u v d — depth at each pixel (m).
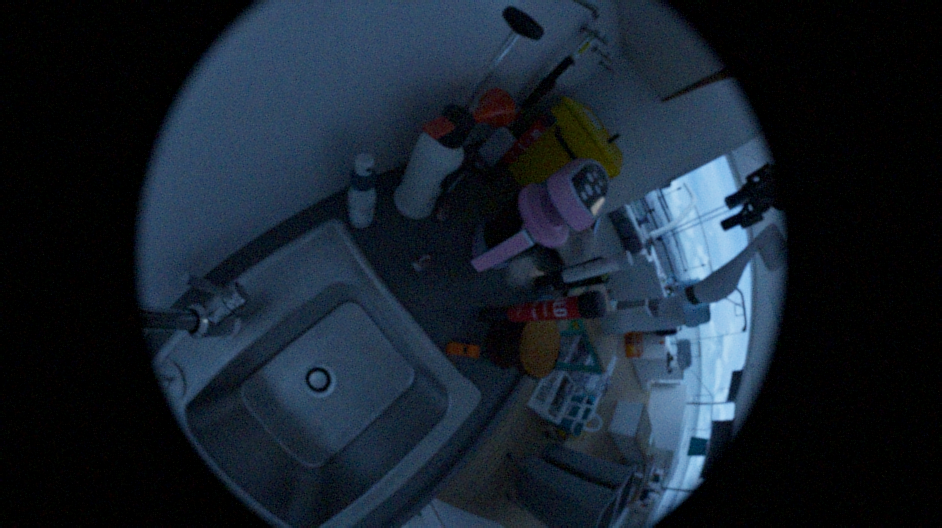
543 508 0.691
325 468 0.254
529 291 0.458
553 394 1.289
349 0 0.068
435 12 0.117
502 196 0.512
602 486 0.629
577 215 0.225
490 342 0.359
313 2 0.053
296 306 0.231
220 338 0.156
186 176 0.073
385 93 0.192
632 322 0.575
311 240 0.266
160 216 0.061
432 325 0.326
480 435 0.286
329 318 0.397
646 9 0.092
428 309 0.331
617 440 1.779
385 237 0.331
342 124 0.191
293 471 0.204
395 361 0.440
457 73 0.228
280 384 0.294
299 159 0.186
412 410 0.342
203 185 0.096
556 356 0.314
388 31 0.116
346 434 0.325
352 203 0.245
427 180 0.269
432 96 0.249
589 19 0.190
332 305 0.376
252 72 0.068
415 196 0.308
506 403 0.327
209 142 0.077
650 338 2.589
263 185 0.169
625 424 1.708
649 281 1.895
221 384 0.164
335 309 0.409
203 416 0.110
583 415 1.299
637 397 2.495
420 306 0.326
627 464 1.837
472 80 0.262
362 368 0.398
